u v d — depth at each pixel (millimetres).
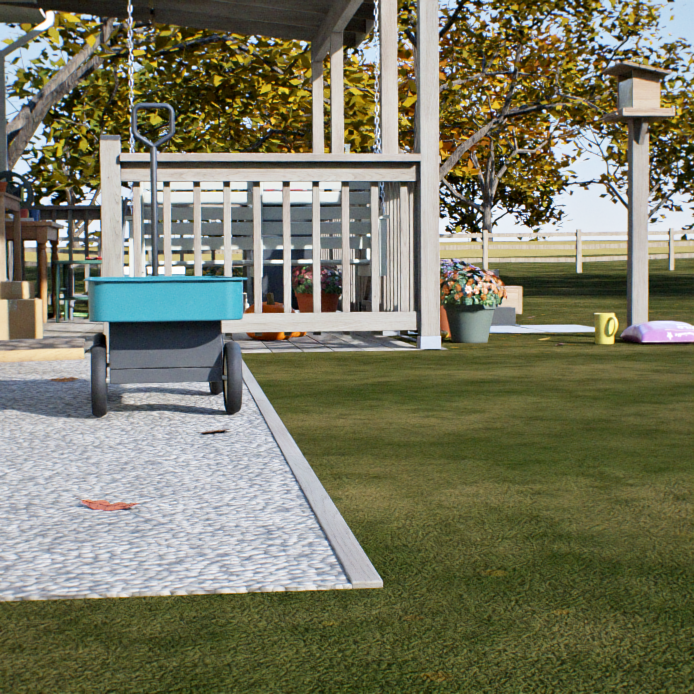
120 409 3862
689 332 6722
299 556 1894
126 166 6304
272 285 9225
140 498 2378
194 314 3539
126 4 10921
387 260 7491
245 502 2329
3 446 3084
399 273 7114
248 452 2952
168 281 3523
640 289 7262
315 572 1794
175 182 6698
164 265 6390
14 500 2368
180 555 1907
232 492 2433
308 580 1749
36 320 6892
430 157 6443
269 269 9217
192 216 6758
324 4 10483
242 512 2235
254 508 2271
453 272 7575
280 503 2316
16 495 2420
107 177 6271
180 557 1894
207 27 11658
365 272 7092
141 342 3649
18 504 2328
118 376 3649
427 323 6486
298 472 2633
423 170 6442
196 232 6398
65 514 2230
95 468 2736
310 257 9245
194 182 6384
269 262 6886
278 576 1773
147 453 2949
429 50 6413
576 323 9110
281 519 2171
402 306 6533
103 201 6275
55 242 10689
